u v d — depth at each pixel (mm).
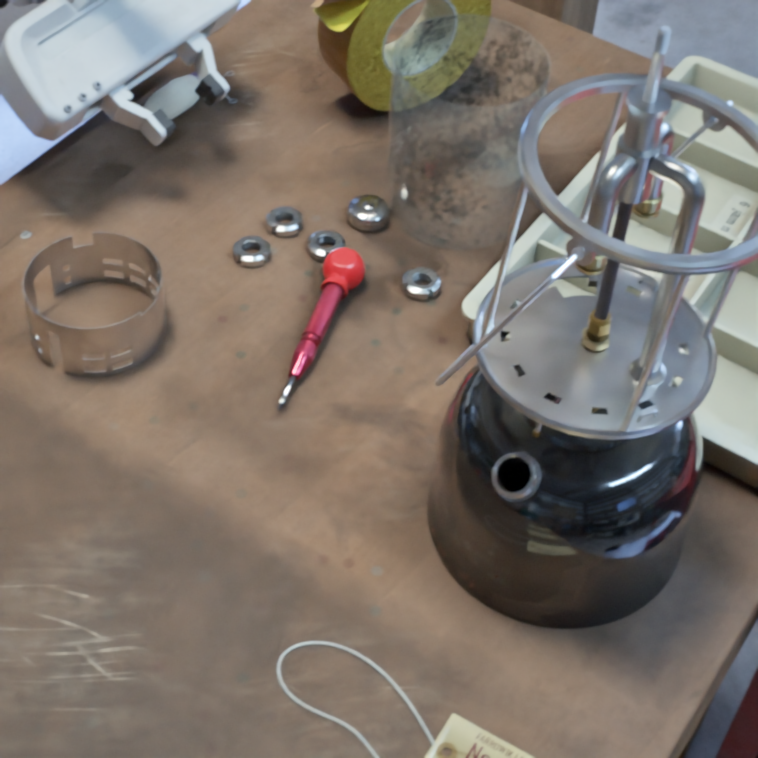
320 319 967
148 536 859
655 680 809
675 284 703
